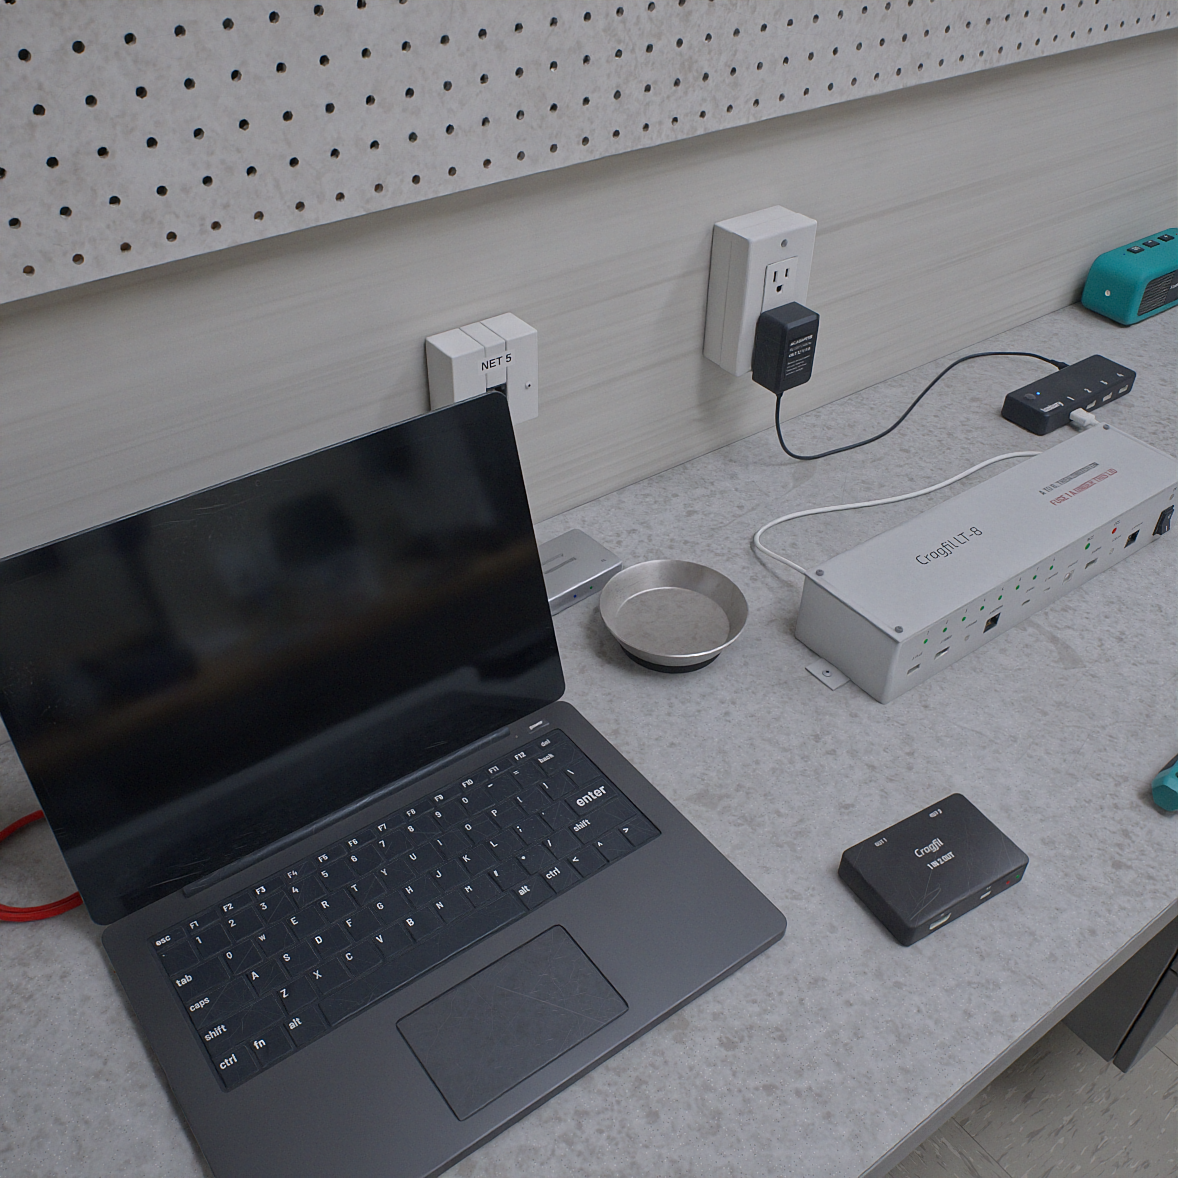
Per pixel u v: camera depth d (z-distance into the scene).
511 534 0.719
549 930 0.643
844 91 0.876
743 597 0.839
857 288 1.052
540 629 0.751
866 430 1.081
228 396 0.726
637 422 0.969
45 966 0.631
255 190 0.641
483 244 0.781
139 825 0.628
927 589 0.805
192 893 0.653
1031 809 0.731
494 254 0.791
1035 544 0.848
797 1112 0.577
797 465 1.032
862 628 0.788
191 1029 0.593
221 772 0.648
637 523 0.960
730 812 0.725
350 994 0.609
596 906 0.655
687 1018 0.616
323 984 0.613
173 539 0.599
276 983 0.613
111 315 0.653
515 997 0.610
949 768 0.757
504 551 0.720
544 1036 0.593
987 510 0.880
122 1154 0.553
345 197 0.676
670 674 0.821
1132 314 1.241
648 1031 0.604
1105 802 0.736
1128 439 0.964
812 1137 0.567
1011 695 0.811
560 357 0.878
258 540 0.626
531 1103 0.565
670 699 0.802
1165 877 0.692
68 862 0.611
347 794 0.699
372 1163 0.541
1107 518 0.875
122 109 0.577
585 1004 0.607
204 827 0.651
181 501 0.597
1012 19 0.949
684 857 0.682
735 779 0.746
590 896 0.660
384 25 0.635
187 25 0.574
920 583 0.810
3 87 0.540
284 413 0.757
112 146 0.583
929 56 0.913
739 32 0.787
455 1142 0.549
